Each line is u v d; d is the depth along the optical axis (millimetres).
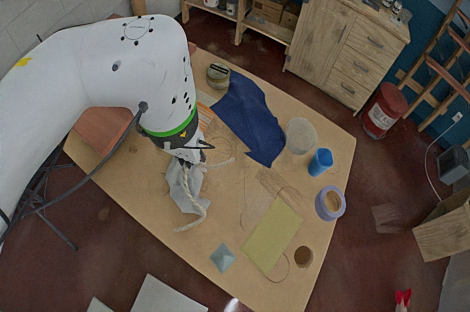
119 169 782
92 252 1415
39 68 190
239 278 639
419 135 1837
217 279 638
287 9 1860
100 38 218
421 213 1493
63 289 1299
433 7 1108
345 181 762
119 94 243
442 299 1167
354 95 1731
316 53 1708
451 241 1053
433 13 1138
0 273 1296
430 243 1254
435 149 1770
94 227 1487
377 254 1383
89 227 1485
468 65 1117
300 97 1967
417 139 1815
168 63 222
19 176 169
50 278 1322
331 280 1334
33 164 189
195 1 2178
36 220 1489
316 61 1762
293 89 2006
